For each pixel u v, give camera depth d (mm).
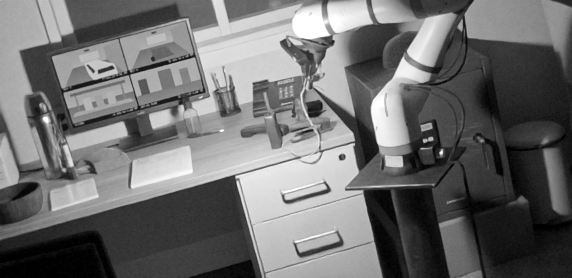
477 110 3667
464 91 3639
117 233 4002
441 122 3657
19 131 3867
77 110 3702
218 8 3930
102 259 2569
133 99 3724
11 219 3237
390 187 3042
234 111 3878
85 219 3966
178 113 3945
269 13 3966
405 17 2934
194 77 3737
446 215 3757
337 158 3327
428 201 3149
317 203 3358
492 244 3790
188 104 3666
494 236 3783
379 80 3669
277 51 3940
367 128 3842
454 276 3801
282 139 3416
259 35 3881
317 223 3377
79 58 3653
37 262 2532
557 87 4164
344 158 3329
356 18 2994
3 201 3369
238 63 3929
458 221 3744
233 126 3701
